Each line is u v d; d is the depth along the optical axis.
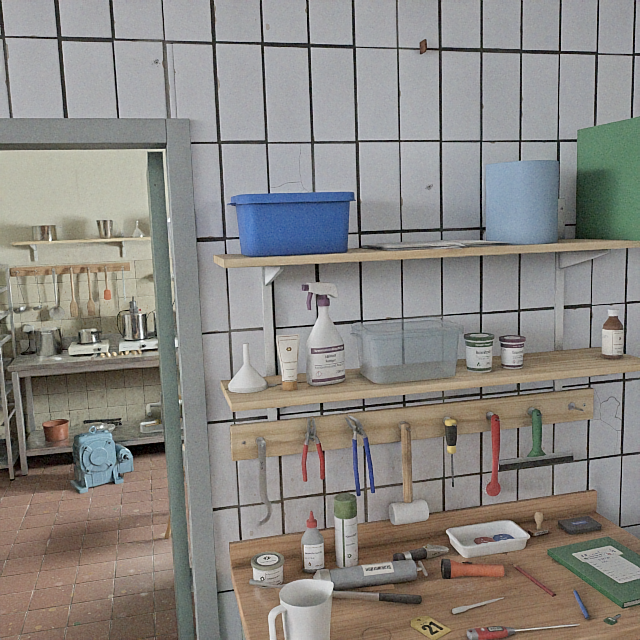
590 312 2.157
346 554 1.919
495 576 1.846
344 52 1.860
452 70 1.941
